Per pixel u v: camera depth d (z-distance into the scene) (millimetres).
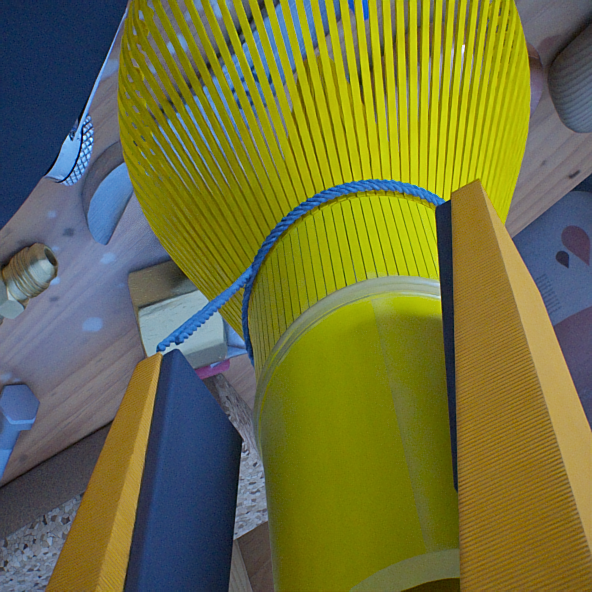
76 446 478
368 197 144
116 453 121
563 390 106
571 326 487
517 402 93
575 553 79
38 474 479
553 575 79
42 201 388
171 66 172
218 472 129
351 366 122
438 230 118
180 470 122
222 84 163
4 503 479
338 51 158
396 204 143
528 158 454
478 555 84
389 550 103
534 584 79
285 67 158
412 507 106
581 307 489
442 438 112
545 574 79
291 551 113
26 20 307
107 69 361
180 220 171
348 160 148
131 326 445
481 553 84
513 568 81
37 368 443
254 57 161
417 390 117
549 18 407
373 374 120
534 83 391
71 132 339
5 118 321
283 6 163
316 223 143
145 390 127
